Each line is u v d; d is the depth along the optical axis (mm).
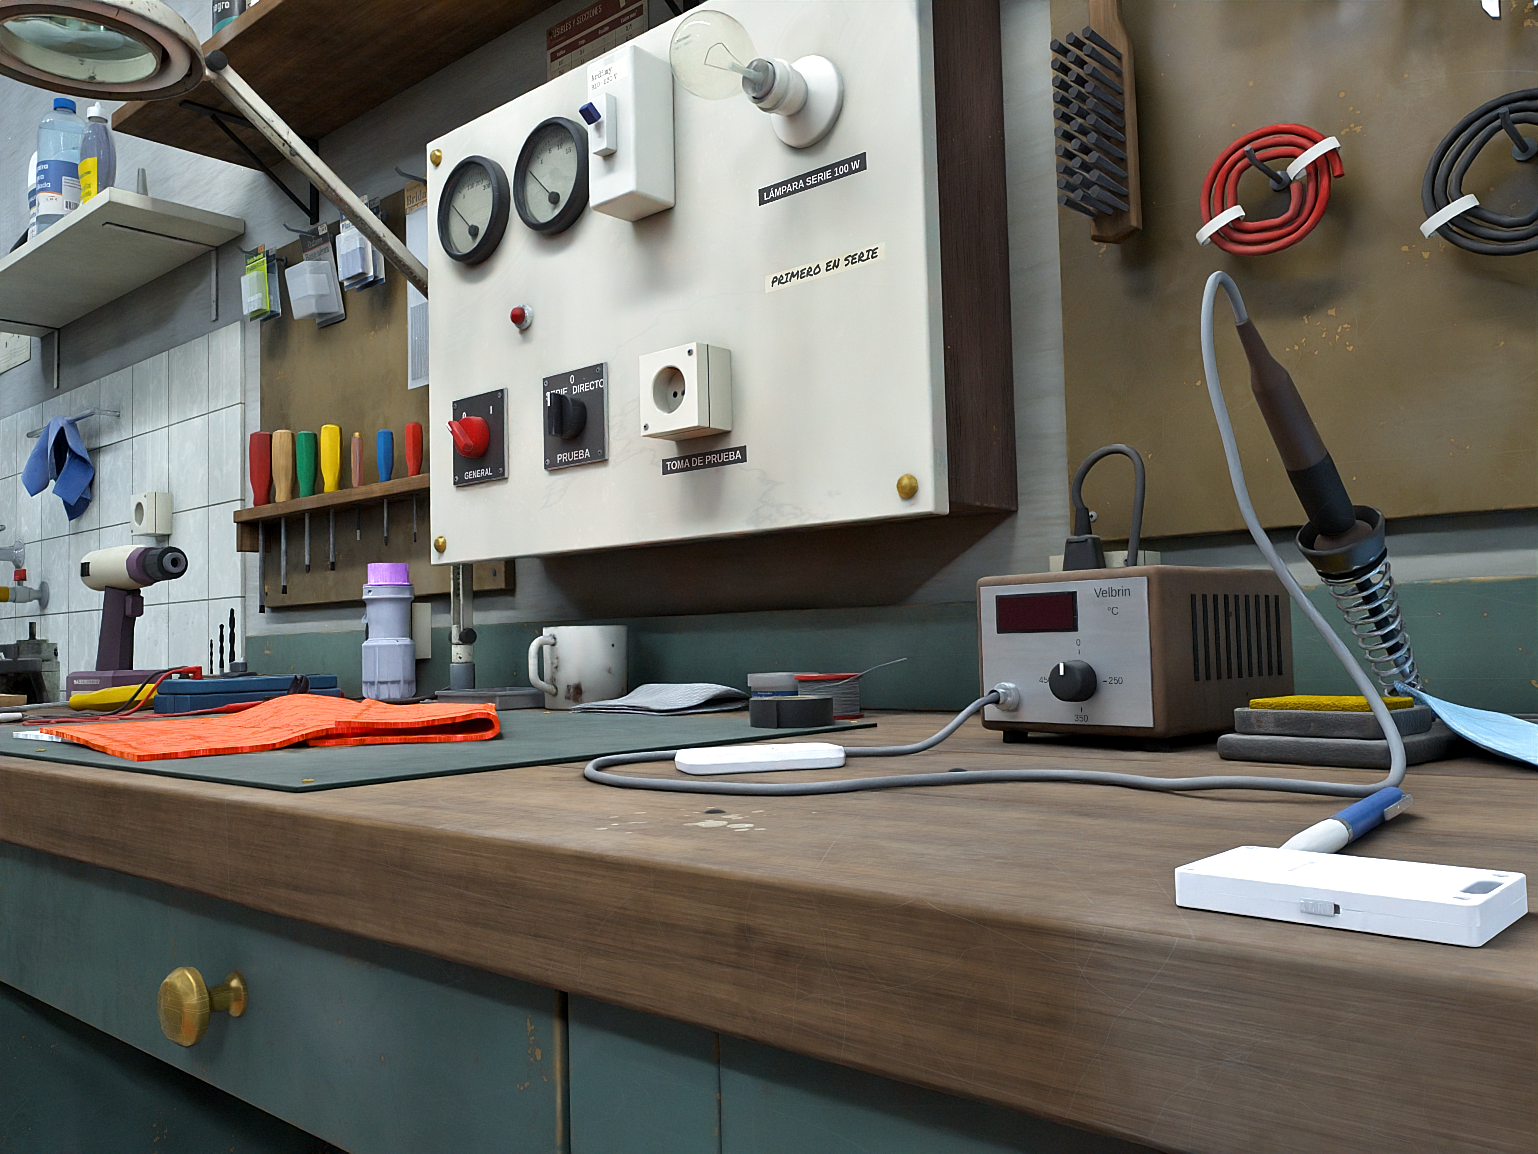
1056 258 980
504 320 1230
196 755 700
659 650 1245
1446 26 782
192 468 2008
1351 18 821
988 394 971
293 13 1420
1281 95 850
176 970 550
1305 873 263
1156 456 904
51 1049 1174
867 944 298
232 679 1295
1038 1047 267
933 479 885
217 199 1989
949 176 946
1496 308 760
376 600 1420
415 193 1519
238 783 571
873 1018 296
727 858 347
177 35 1072
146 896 637
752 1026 322
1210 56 884
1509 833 358
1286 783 432
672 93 1072
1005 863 328
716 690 1087
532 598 1416
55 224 1915
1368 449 807
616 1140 393
